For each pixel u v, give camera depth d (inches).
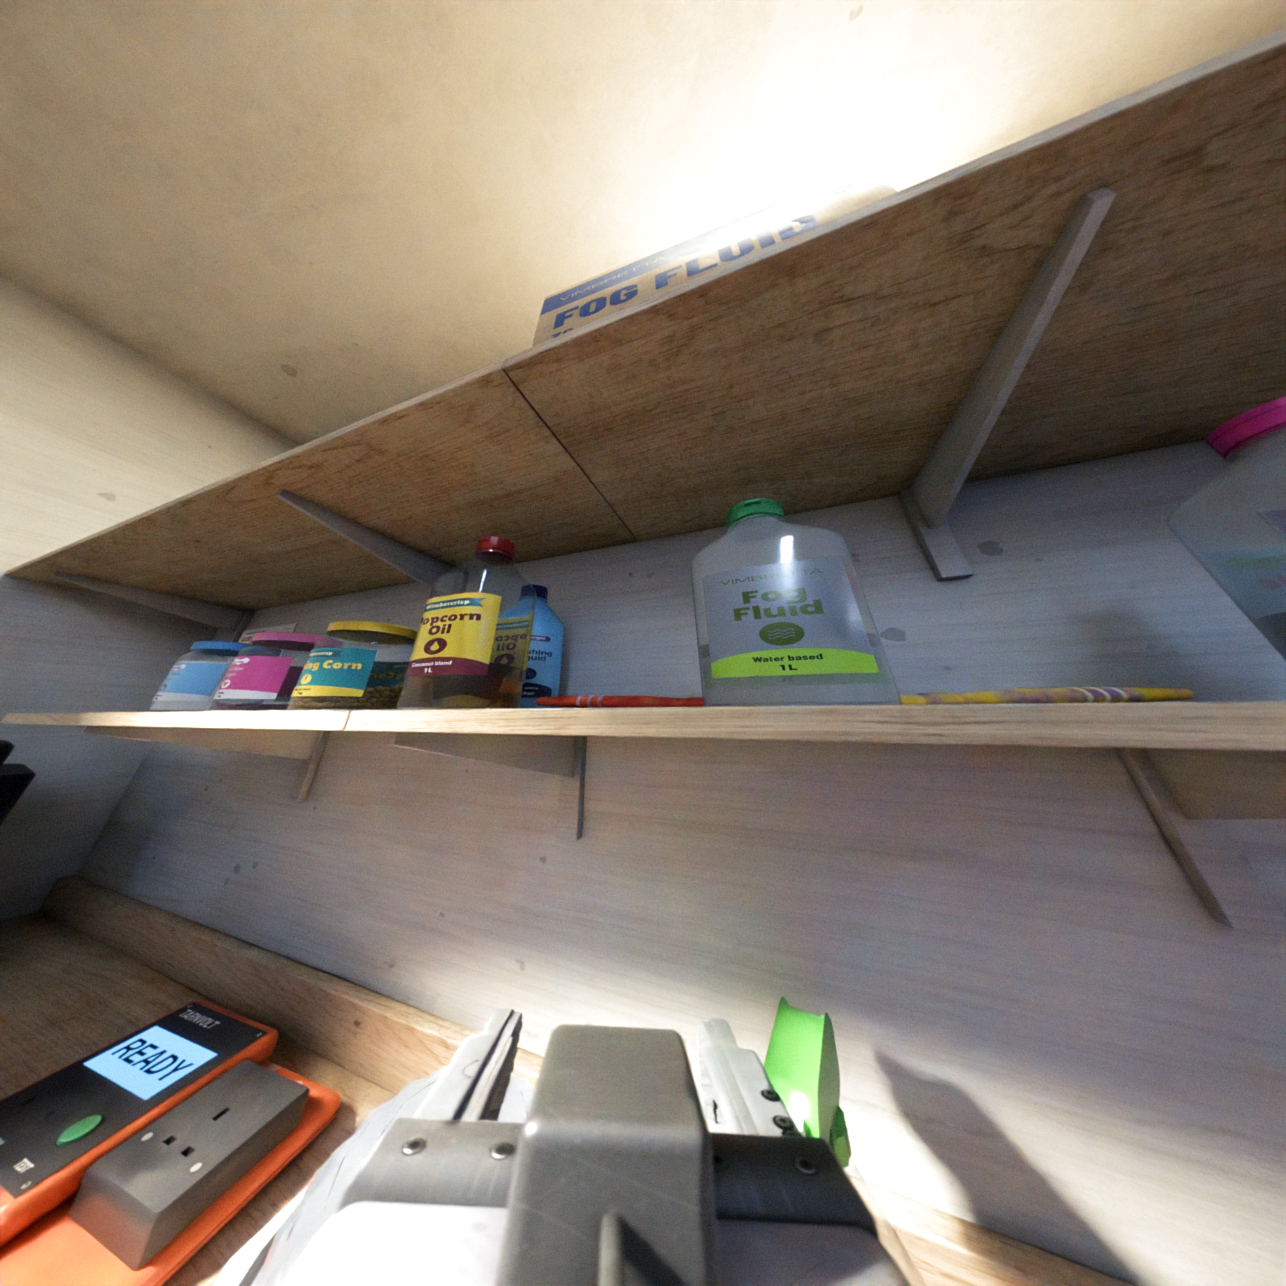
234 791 24.24
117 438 31.82
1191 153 6.48
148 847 24.92
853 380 10.87
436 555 22.72
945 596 14.13
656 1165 2.21
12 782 18.55
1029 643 12.57
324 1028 14.61
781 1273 2.11
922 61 18.77
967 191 6.95
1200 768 8.91
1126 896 9.55
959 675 12.88
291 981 16.00
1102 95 19.81
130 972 18.88
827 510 17.56
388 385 37.16
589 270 27.57
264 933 18.57
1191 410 11.96
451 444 13.42
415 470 14.84
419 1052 13.05
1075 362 10.33
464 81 19.35
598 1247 2.00
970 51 18.49
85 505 29.66
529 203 23.96
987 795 11.31
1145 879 9.56
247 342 32.86
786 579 8.32
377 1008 14.29
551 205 24.06
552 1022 12.73
